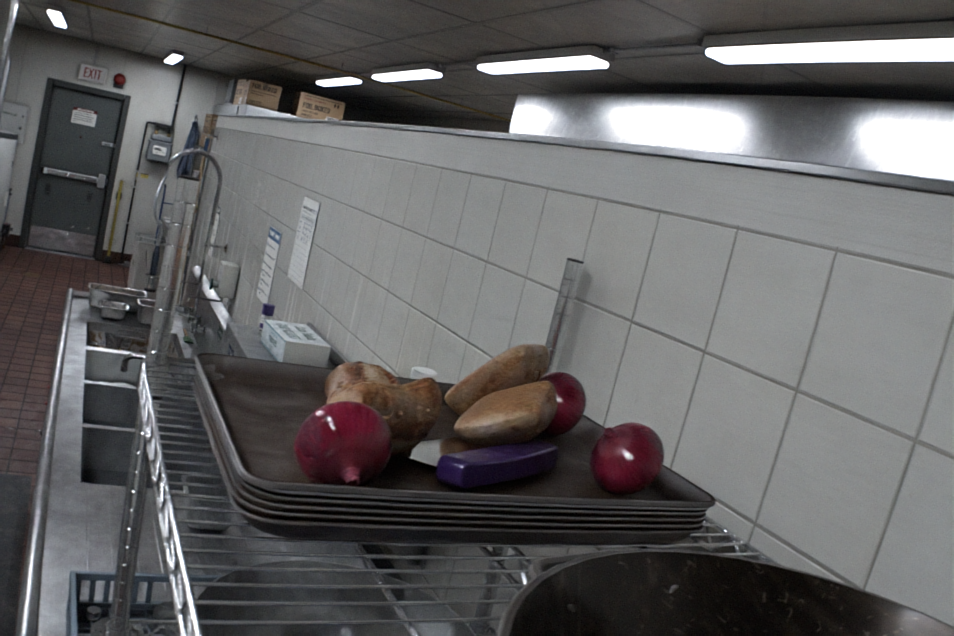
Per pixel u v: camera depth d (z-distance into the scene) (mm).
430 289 1698
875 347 756
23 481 3918
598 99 4443
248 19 5220
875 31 2230
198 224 5006
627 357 1096
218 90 10401
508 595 1265
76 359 3306
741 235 939
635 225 1121
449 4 3496
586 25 3272
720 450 919
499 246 1460
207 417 717
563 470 828
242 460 641
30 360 5764
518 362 870
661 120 3927
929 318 708
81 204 10036
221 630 950
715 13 2617
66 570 1782
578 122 4592
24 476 3980
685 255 1022
